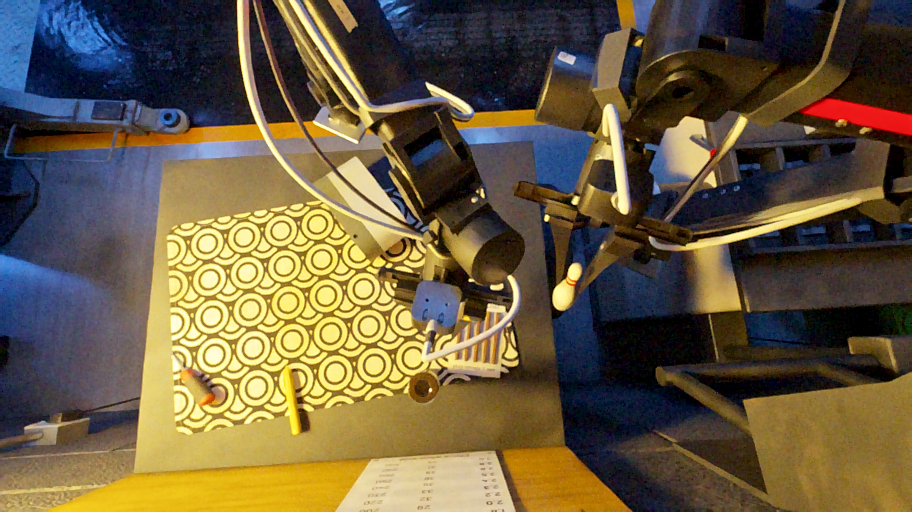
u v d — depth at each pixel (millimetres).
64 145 1658
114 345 1496
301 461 583
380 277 465
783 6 230
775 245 733
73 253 1566
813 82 229
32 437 902
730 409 402
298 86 1716
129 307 1525
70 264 1557
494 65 1739
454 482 459
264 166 675
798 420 216
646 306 1125
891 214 328
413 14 1790
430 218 369
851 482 189
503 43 1762
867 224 742
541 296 632
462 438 590
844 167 344
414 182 328
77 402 1455
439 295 377
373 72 300
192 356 608
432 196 344
